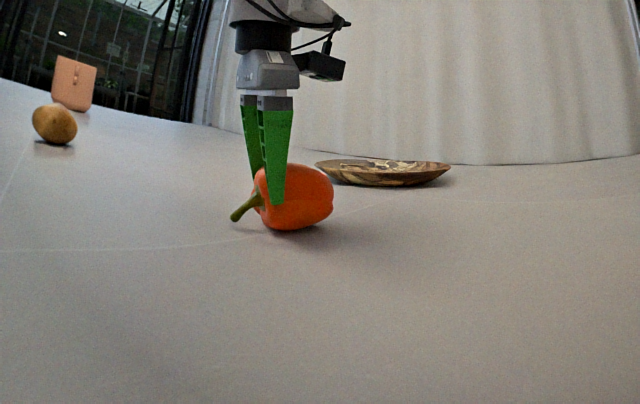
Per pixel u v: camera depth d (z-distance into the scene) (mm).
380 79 953
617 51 652
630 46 650
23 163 113
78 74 521
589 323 83
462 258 192
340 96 988
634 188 304
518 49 782
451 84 838
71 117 246
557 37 744
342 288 139
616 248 160
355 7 1097
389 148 848
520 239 220
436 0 951
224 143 774
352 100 958
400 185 469
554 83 702
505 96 760
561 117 665
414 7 990
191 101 1585
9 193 68
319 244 207
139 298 64
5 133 138
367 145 887
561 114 667
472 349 81
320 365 64
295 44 1191
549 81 708
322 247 202
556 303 110
